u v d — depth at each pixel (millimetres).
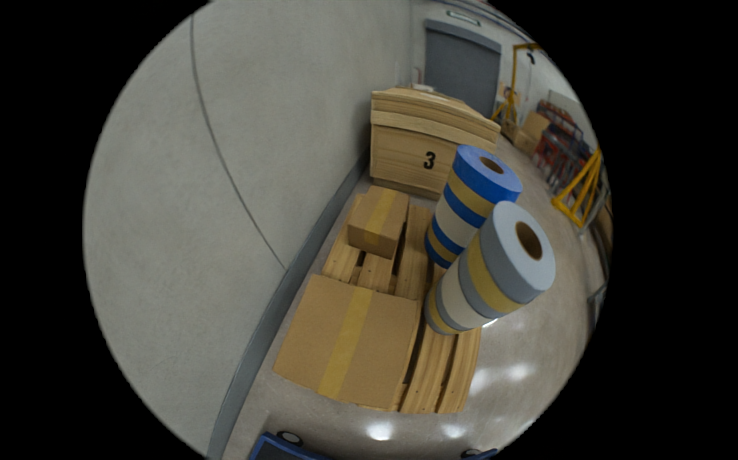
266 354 498
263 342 475
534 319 419
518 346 373
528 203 979
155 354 93
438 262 555
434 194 947
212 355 254
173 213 169
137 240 103
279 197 441
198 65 90
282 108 328
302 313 401
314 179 594
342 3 213
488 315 225
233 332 339
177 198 171
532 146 1815
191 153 171
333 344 351
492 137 510
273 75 248
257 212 375
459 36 1766
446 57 2778
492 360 386
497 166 330
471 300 251
